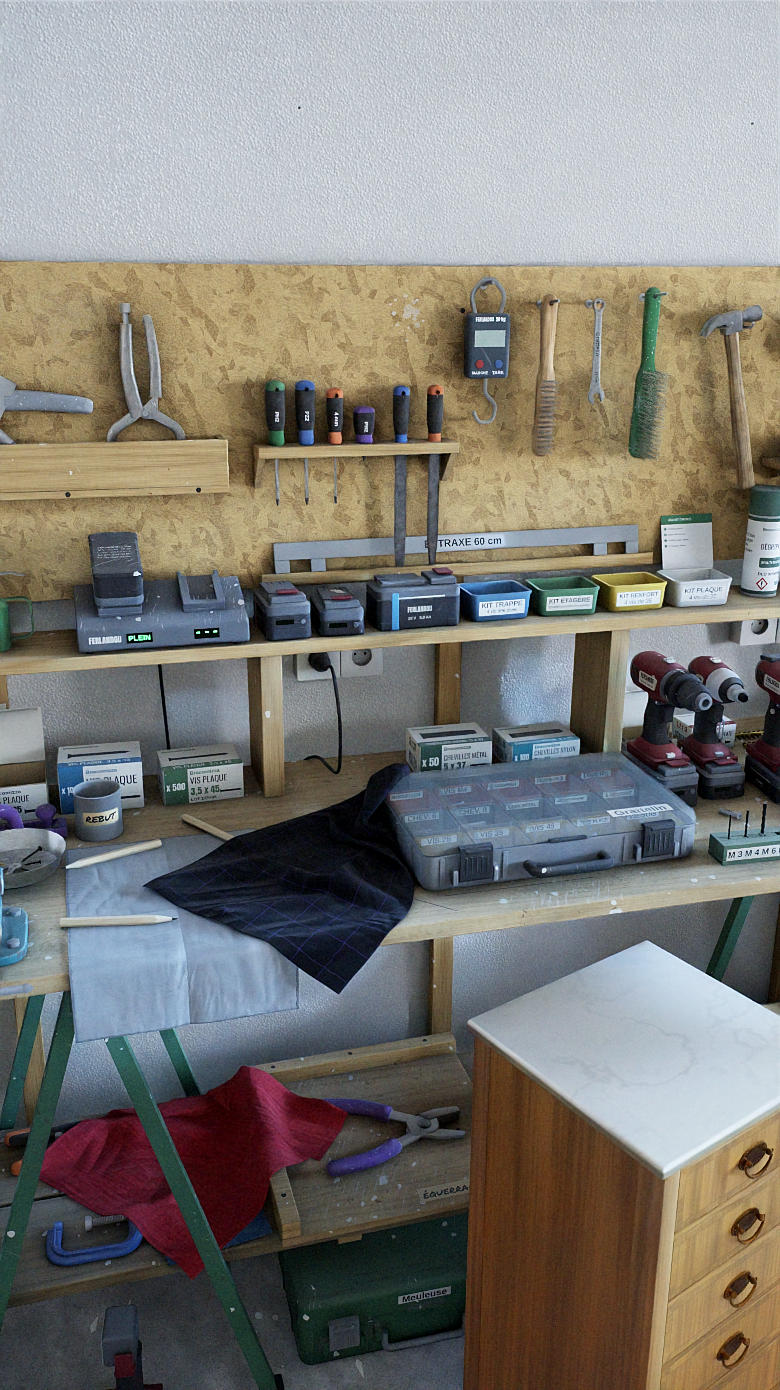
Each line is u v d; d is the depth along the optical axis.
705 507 2.230
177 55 1.805
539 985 2.551
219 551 2.015
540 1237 1.553
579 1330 1.523
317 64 1.858
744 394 2.176
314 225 1.932
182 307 1.875
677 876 1.759
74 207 1.833
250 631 1.981
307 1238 1.878
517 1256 1.606
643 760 2.006
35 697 2.062
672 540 2.220
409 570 2.090
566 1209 1.495
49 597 1.966
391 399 2.008
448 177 1.963
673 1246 1.393
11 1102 2.122
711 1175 1.401
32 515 1.917
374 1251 2.026
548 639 2.287
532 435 2.095
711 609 2.126
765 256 2.151
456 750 2.089
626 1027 1.567
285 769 2.134
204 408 1.933
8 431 1.867
